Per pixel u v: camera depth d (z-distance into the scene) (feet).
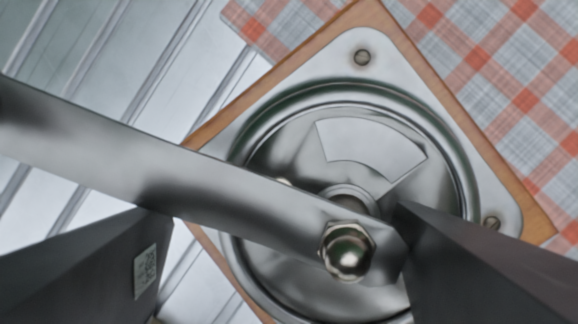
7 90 0.340
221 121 0.518
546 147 0.904
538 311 0.170
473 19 0.898
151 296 0.330
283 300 0.449
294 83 0.498
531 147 0.907
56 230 1.069
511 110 0.905
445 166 0.416
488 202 0.486
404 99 0.416
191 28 1.005
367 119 0.424
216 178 0.340
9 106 0.341
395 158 0.427
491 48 0.899
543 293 0.176
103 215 1.025
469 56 0.905
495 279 0.204
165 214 0.340
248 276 0.447
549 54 0.889
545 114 0.899
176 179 0.336
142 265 0.306
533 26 0.887
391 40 0.482
